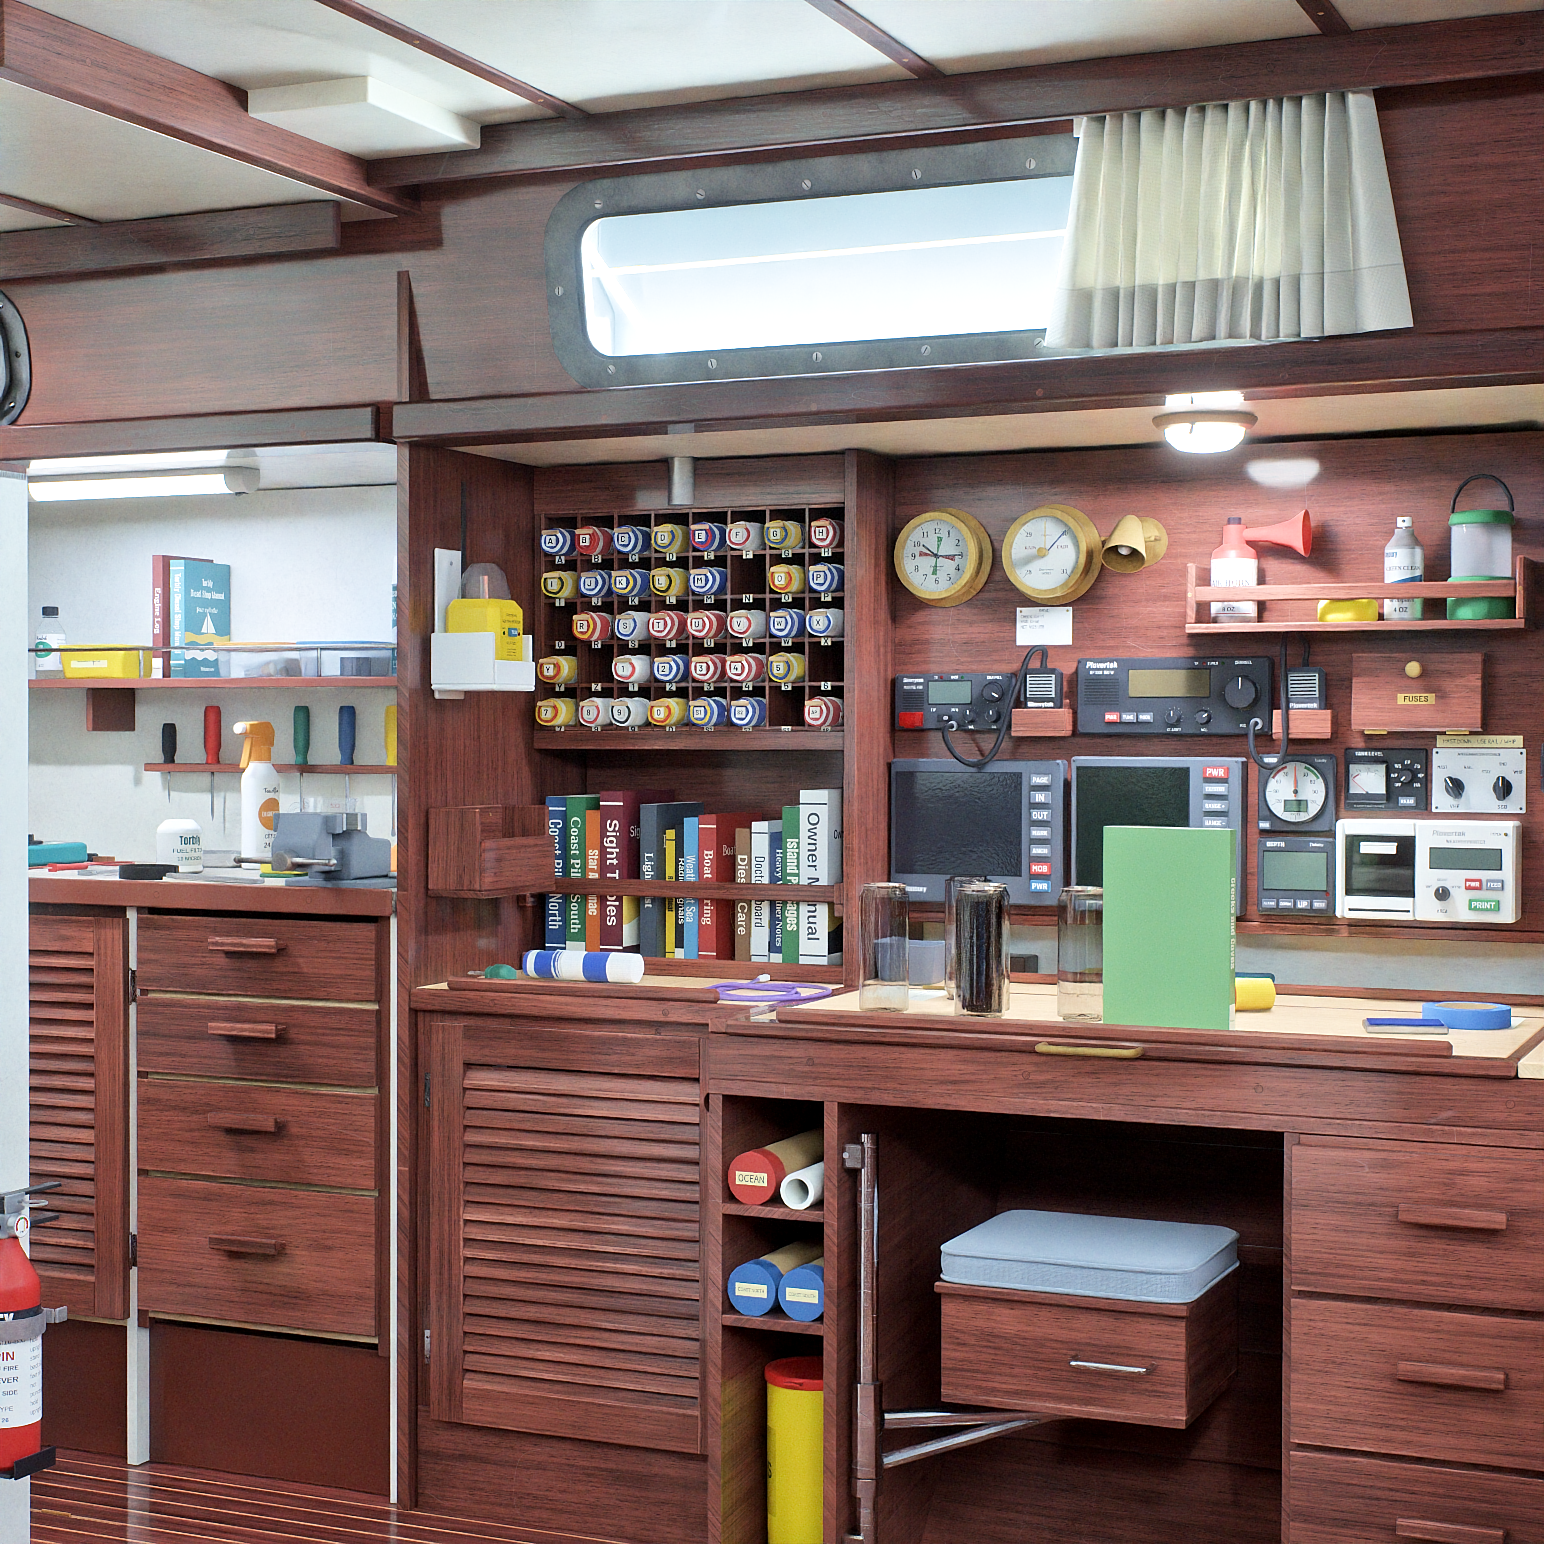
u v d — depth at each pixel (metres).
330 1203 3.714
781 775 3.999
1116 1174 3.748
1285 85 2.965
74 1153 3.908
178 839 4.047
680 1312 3.486
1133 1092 3.053
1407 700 3.469
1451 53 2.888
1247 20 2.899
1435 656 3.453
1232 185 3.049
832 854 3.774
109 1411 3.945
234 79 3.174
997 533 3.763
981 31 2.948
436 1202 3.641
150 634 4.467
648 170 3.457
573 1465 3.578
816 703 3.733
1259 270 3.102
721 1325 3.286
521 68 3.118
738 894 3.793
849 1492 3.265
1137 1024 3.130
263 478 4.187
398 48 3.028
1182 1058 3.017
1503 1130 2.877
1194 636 3.645
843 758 3.956
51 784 4.561
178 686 4.237
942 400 3.250
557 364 3.567
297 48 3.029
